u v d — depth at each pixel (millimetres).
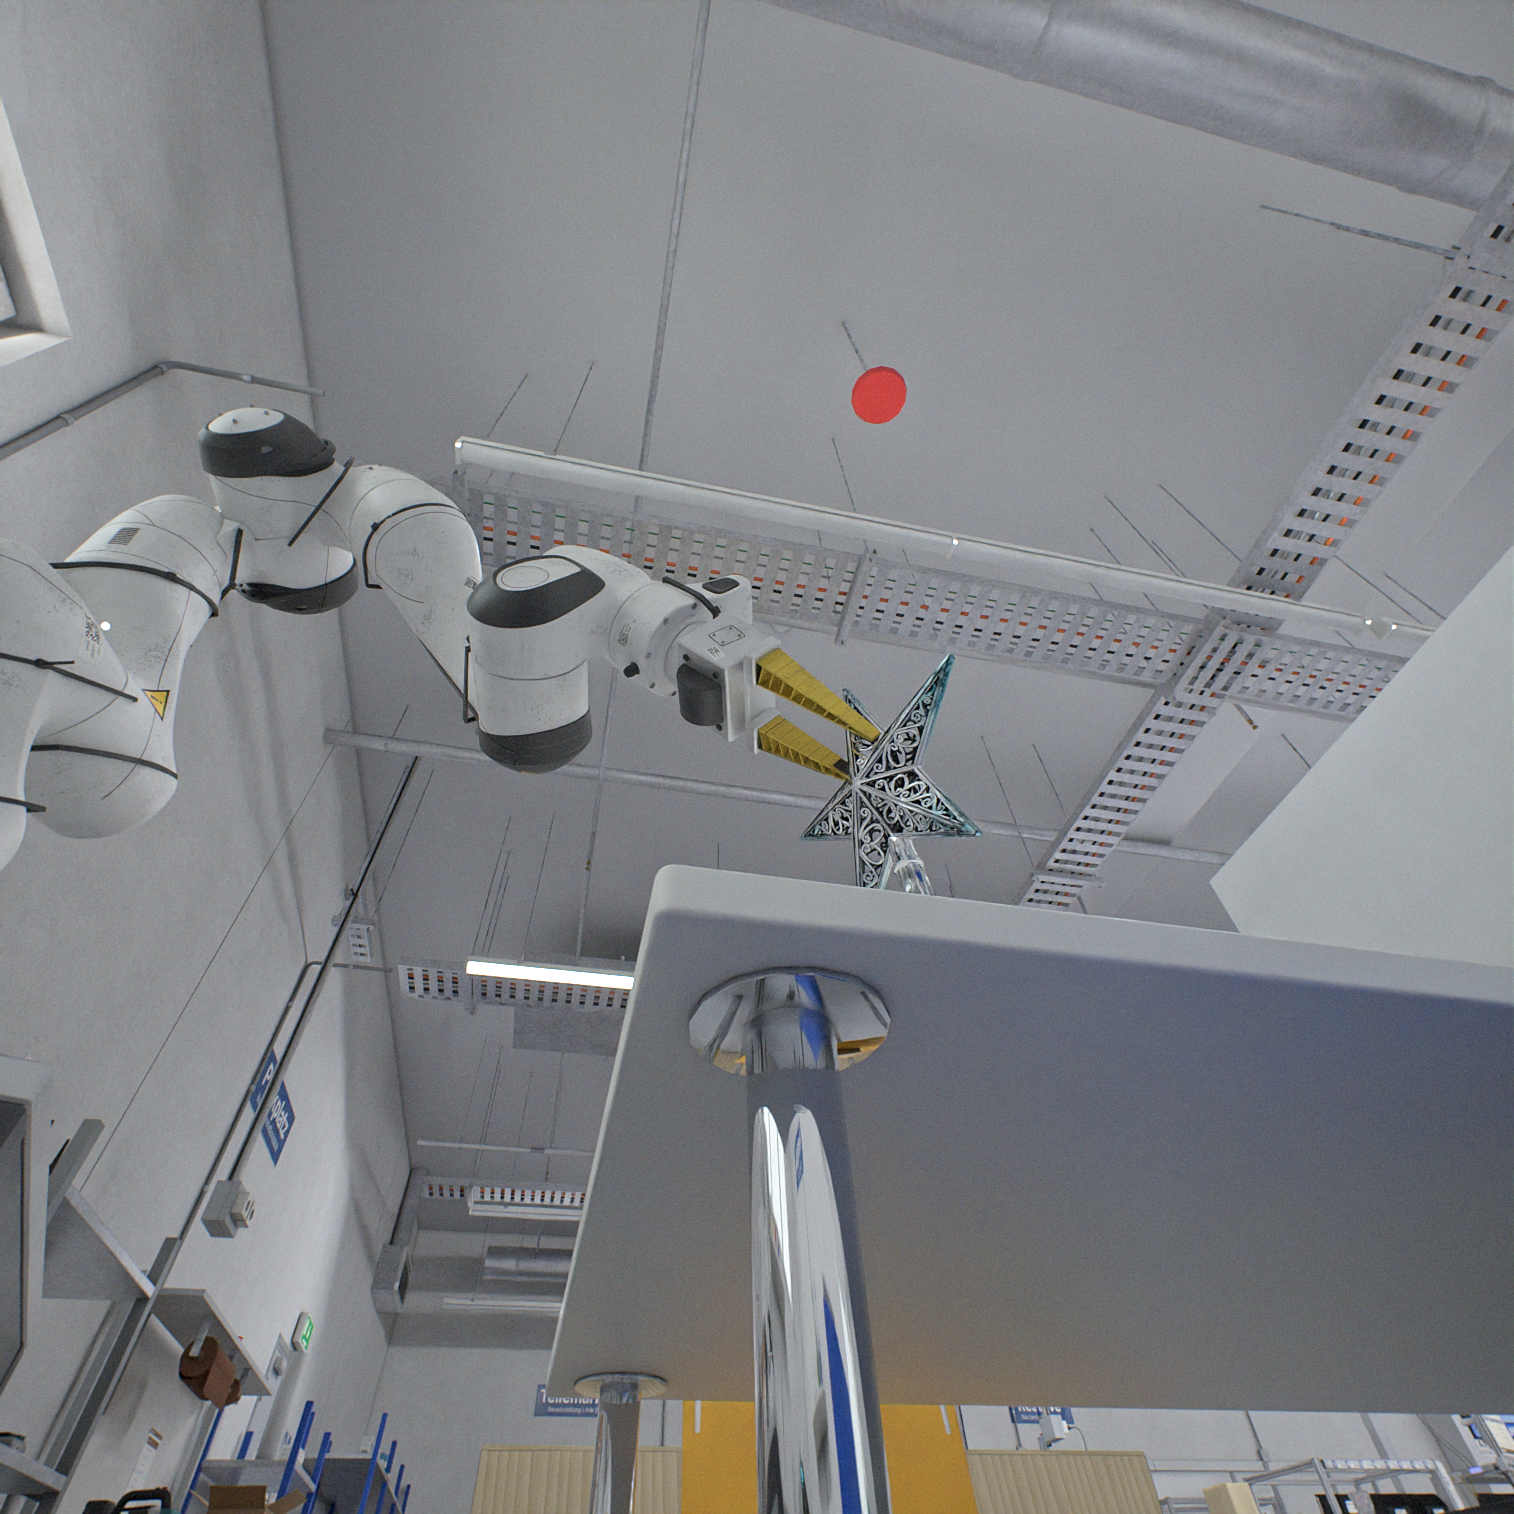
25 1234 382
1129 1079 395
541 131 3153
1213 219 3399
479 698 673
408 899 6178
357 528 771
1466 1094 414
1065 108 3145
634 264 3455
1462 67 3093
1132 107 2633
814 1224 274
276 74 3023
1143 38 2429
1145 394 3859
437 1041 7532
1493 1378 841
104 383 2390
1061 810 5711
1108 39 2428
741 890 315
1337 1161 466
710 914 304
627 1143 428
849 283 3522
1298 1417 11050
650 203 3315
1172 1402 880
